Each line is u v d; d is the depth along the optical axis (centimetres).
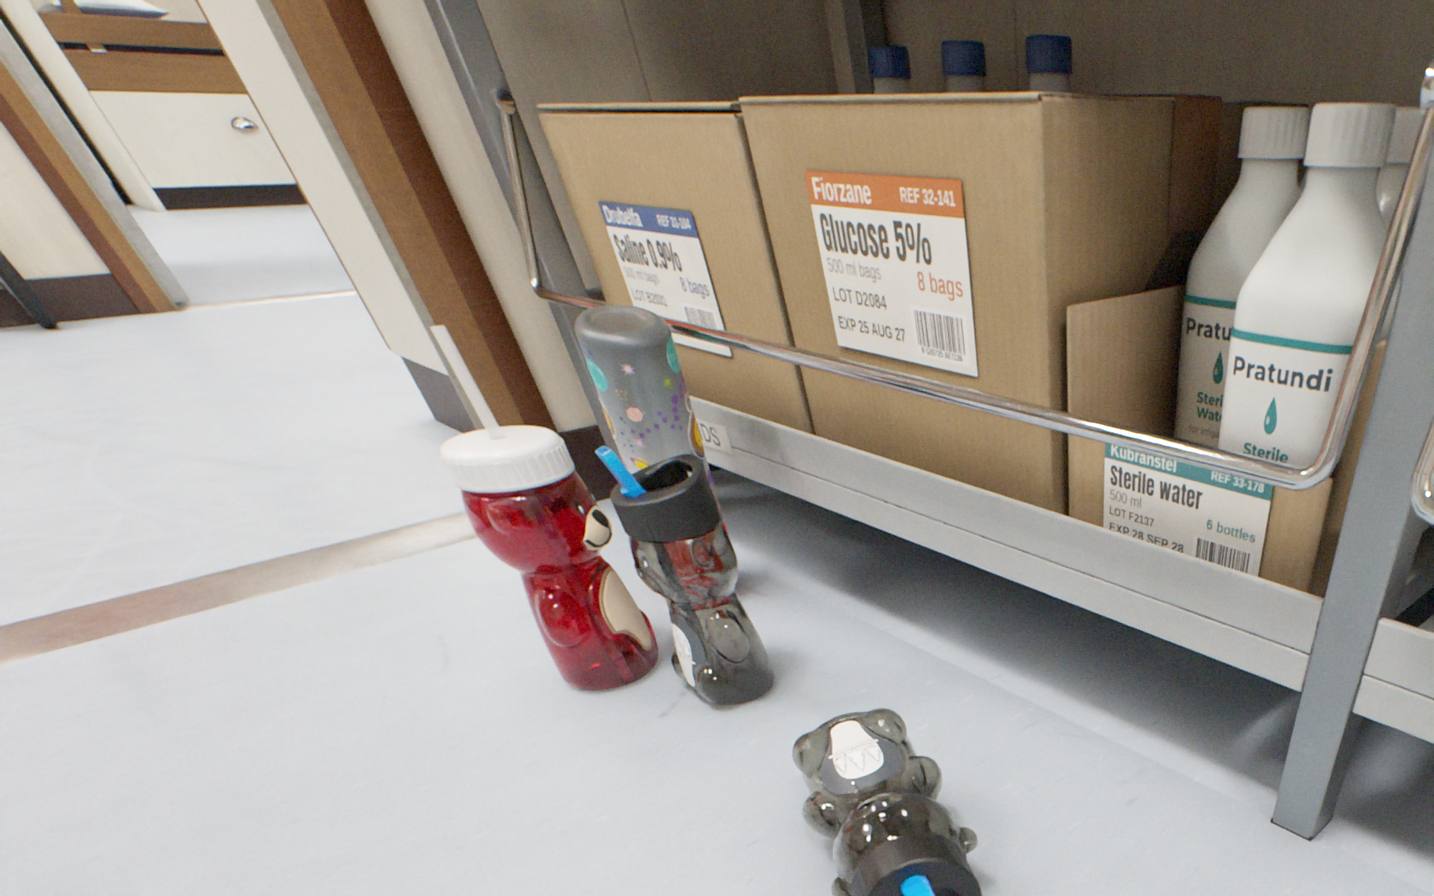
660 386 57.5
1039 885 45.3
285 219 336.6
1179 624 45.6
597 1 71.8
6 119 150.8
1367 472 33.8
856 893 38.9
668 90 78.5
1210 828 49.1
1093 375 46.5
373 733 56.1
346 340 154.8
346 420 113.9
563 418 84.6
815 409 61.5
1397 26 56.7
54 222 160.4
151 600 70.5
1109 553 46.1
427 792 51.2
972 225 43.3
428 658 63.9
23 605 70.3
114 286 169.0
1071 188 40.6
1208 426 50.8
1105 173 41.8
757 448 64.2
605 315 56.1
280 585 73.2
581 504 53.0
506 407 79.5
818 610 70.7
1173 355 51.2
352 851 47.0
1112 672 63.0
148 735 55.7
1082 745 55.6
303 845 47.4
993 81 77.7
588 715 57.9
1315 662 40.8
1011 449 50.4
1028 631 68.0
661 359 56.5
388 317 102.5
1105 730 57.0
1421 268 28.6
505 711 58.3
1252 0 61.2
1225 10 62.6
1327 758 43.8
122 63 335.2
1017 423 48.9
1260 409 40.5
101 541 81.0
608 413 58.8
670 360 57.2
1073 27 70.4
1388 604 37.6
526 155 65.6
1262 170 42.3
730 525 85.4
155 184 355.3
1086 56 71.0
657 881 45.4
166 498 90.2
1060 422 40.2
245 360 141.5
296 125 87.1
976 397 43.1
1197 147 45.5
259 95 89.1
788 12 82.9
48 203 158.9
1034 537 49.3
